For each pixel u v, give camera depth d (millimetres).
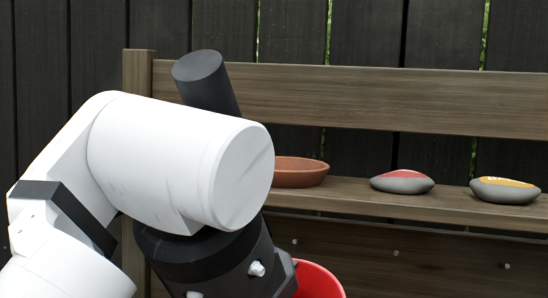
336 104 829
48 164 316
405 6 948
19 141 1101
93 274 275
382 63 903
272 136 965
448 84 785
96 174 336
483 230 895
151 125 314
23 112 1090
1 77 1093
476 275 809
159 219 334
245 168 309
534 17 837
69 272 270
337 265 861
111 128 324
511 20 845
